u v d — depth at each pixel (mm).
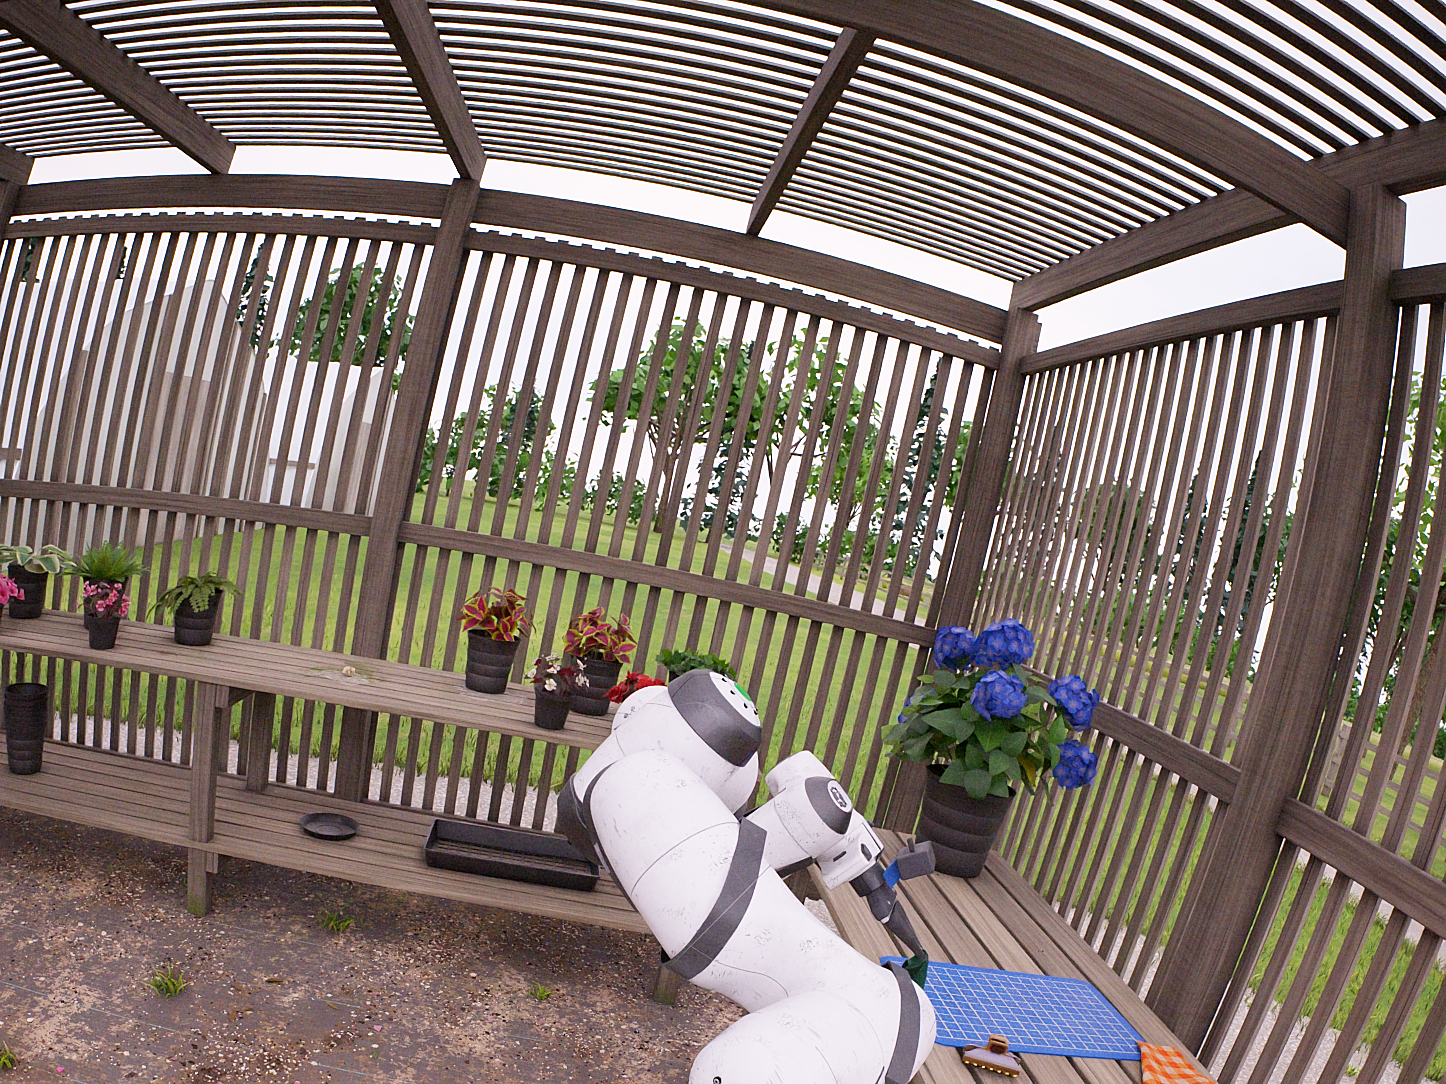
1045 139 1838
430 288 2804
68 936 2379
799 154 2093
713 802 800
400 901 3179
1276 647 1678
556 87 2115
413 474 3092
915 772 3497
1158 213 2044
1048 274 2777
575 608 3297
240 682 2506
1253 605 1759
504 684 2983
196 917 2706
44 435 2855
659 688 1002
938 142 2050
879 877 1341
